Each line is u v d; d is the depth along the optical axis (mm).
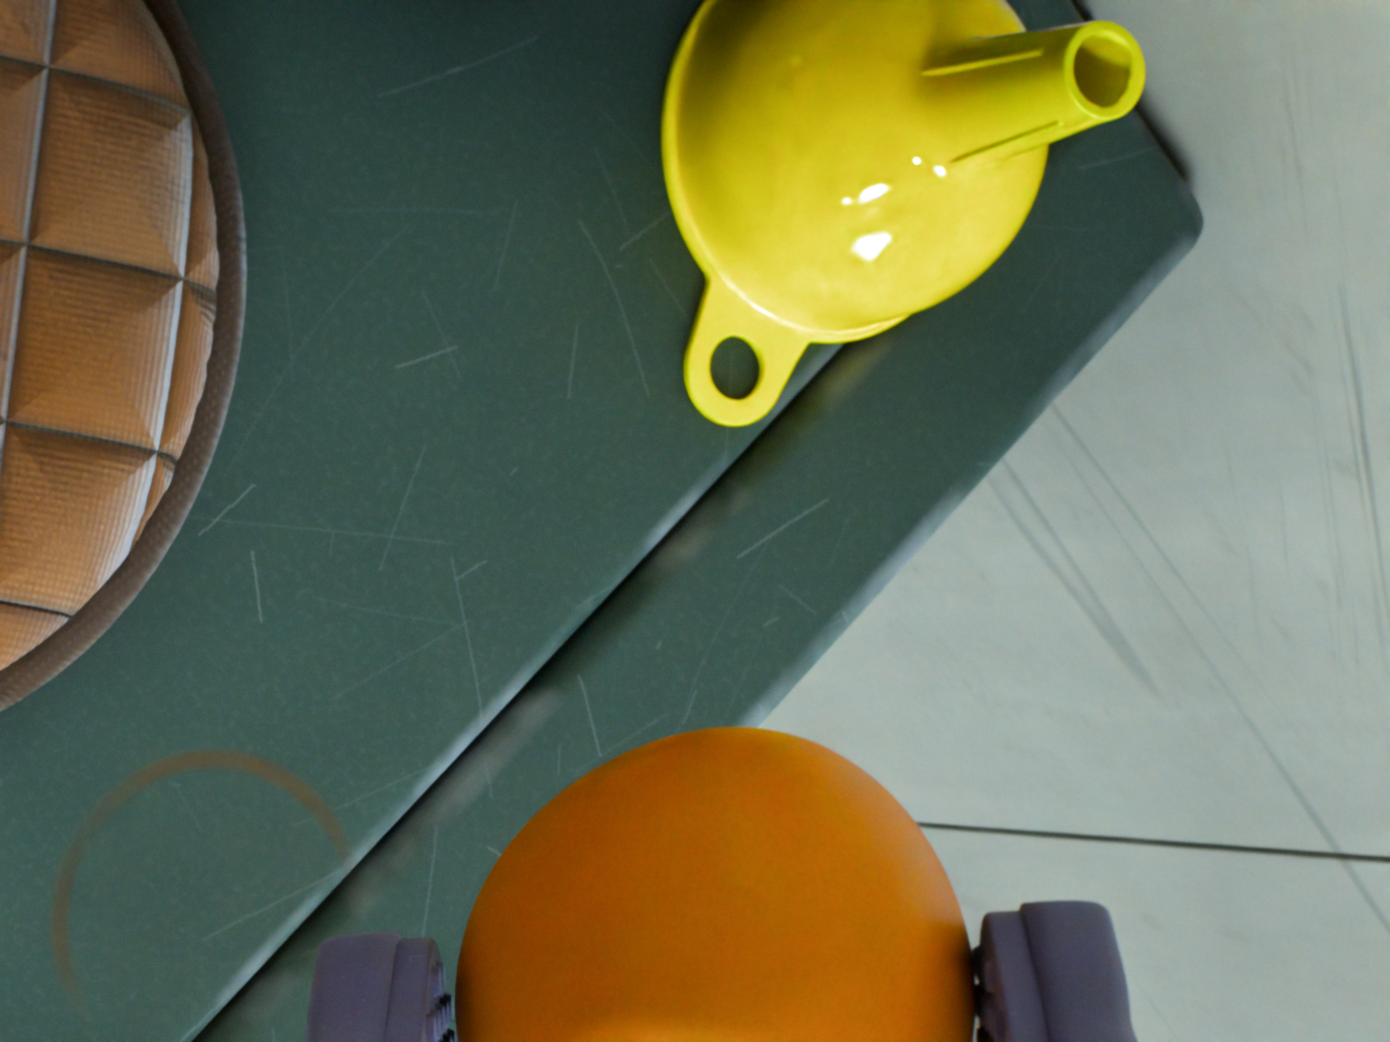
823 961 270
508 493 472
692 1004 268
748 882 270
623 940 272
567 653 482
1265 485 577
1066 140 508
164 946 457
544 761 479
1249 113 504
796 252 465
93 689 448
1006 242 473
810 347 491
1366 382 534
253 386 454
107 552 423
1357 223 505
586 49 470
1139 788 696
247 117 450
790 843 273
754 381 488
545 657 478
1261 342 546
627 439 480
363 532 463
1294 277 526
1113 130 510
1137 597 637
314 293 456
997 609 681
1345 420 546
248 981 467
